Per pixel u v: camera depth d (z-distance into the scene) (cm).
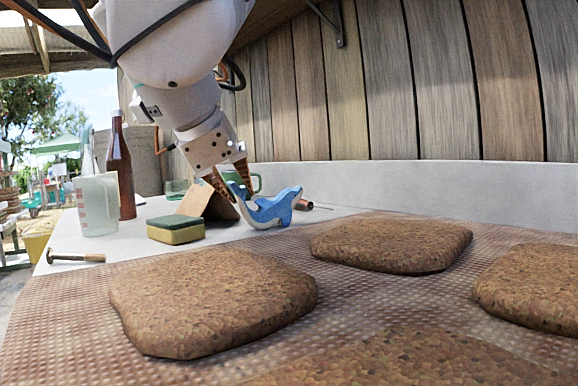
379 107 65.6
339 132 76.6
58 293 28.1
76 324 22.0
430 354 13.9
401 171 59.6
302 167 84.5
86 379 15.2
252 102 108.6
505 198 42.8
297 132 89.9
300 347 19.8
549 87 36.1
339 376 13.4
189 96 37.1
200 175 47.9
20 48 334.3
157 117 38.7
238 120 117.4
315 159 85.1
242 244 46.5
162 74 22.4
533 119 39.6
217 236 52.6
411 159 61.0
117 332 21.5
